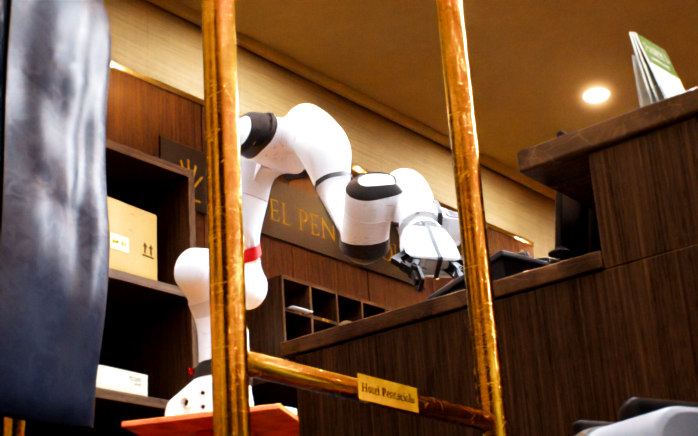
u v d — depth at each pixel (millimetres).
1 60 2105
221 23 1394
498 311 1998
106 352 3878
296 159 2786
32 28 2184
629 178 1906
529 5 4897
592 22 5055
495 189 6277
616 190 1915
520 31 5086
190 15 4730
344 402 2153
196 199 4474
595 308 1889
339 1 4778
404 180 2501
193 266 2721
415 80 5430
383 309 4742
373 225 2468
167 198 3870
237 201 1324
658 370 1801
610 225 1907
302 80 5235
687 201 1836
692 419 1197
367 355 2146
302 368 1349
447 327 2054
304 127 2655
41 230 2066
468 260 1736
